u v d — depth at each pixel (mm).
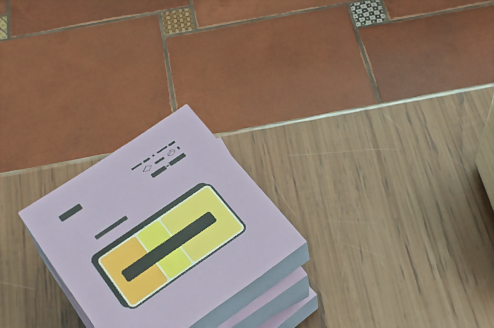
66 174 401
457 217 375
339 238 373
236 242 300
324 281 363
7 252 381
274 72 1368
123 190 316
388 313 353
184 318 286
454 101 408
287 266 302
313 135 403
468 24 1392
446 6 1416
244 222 304
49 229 310
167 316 287
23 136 1335
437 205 378
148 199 313
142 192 314
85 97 1368
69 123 1342
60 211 313
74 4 1479
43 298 368
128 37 1430
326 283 362
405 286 359
